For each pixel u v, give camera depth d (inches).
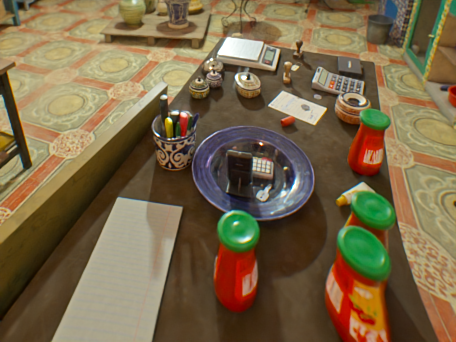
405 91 110.73
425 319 23.53
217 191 29.09
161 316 22.43
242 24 161.97
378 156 31.24
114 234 26.99
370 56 132.57
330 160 34.41
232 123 39.65
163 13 158.64
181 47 140.18
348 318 20.80
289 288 23.78
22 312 23.33
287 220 28.36
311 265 25.10
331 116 40.76
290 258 25.52
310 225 27.93
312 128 38.84
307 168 31.23
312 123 39.50
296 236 27.07
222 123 39.65
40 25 161.86
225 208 27.42
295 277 24.38
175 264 25.14
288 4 187.13
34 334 22.46
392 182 77.75
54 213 27.78
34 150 87.37
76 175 29.06
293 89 45.96
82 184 30.34
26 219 24.89
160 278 24.03
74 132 93.69
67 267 25.10
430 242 66.46
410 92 110.19
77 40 146.77
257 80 45.10
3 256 24.13
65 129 94.81
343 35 150.20
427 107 102.96
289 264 25.13
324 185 31.59
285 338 21.75
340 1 191.06
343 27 158.15
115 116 99.91
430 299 59.43
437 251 65.35
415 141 89.75
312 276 24.47
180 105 42.79
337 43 143.03
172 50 137.78
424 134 92.20
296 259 25.46
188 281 24.10
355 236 20.71
